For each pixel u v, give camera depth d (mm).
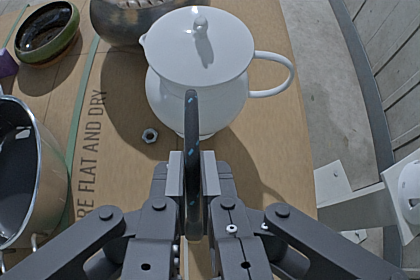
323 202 962
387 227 916
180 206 96
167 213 84
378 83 1053
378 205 535
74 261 61
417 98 786
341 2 1293
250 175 431
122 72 478
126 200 396
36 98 441
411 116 828
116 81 470
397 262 791
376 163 1061
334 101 1153
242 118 466
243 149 446
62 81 460
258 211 93
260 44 534
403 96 873
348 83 1205
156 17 358
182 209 97
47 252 60
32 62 423
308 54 1240
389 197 447
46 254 59
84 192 391
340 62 1251
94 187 396
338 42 1307
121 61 487
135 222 85
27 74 459
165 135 441
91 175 403
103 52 492
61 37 430
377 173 1043
